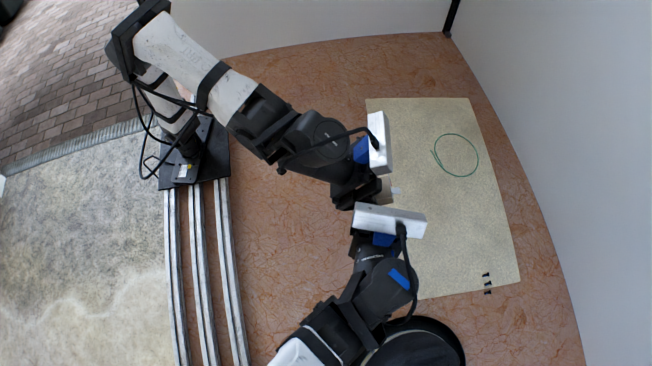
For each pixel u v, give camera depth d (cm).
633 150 41.2
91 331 121.7
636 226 42.3
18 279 129.8
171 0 70.9
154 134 168.1
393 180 76.4
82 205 149.8
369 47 96.6
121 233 143.4
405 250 33.0
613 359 46.5
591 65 46.8
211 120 79.9
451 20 94.6
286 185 76.5
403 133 82.0
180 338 58.7
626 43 36.8
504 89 78.7
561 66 55.3
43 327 119.9
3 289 126.3
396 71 92.0
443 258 68.3
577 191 58.4
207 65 38.3
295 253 69.7
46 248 138.6
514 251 68.3
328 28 93.4
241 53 95.4
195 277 64.3
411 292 33.1
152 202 150.5
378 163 40.3
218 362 58.4
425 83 90.1
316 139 37.6
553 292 63.9
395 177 76.7
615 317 47.4
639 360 38.9
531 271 66.4
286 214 73.5
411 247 69.5
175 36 36.5
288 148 40.8
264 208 74.1
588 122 51.6
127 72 40.4
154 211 148.4
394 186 75.7
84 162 161.6
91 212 148.1
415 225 36.8
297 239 71.0
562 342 58.5
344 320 38.9
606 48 41.8
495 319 62.3
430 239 70.2
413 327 62.4
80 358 115.4
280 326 63.1
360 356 60.1
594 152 51.5
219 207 71.1
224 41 89.2
